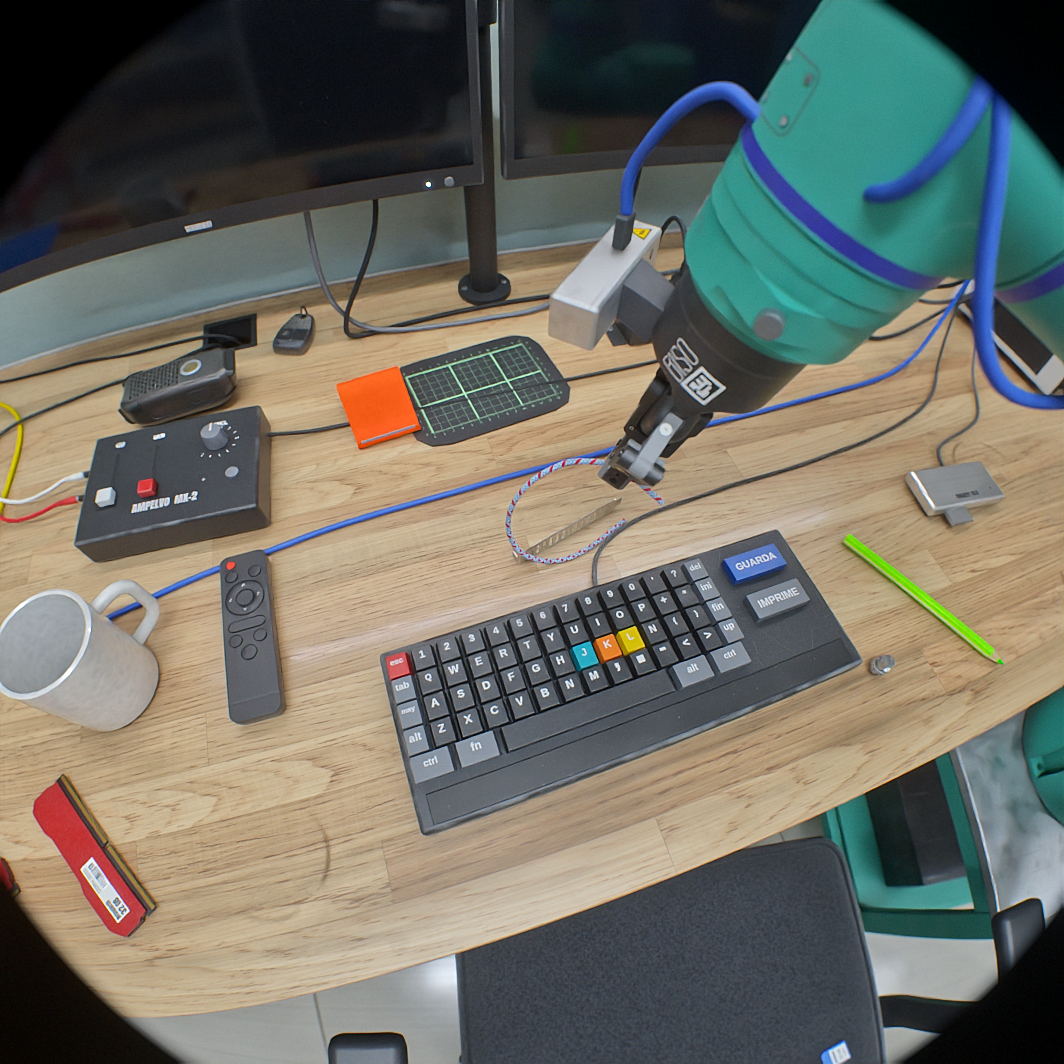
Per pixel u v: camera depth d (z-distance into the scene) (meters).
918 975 0.878
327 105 0.417
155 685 0.411
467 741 0.374
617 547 0.498
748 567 0.457
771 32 0.457
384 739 0.404
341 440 0.557
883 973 0.886
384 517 0.508
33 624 0.361
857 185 0.159
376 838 0.367
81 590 0.458
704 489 0.536
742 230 0.197
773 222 0.185
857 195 0.161
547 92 0.461
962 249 0.165
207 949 0.322
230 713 0.392
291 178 0.457
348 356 0.625
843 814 0.847
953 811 0.581
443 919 0.342
